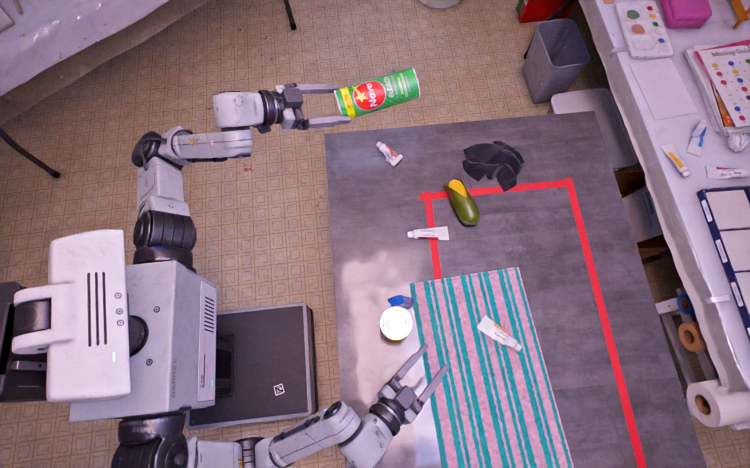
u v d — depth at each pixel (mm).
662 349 1088
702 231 1177
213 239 1959
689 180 1230
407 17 2399
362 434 766
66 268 547
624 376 1066
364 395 1053
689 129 1287
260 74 2270
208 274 1903
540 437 1016
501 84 2243
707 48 1362
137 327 696
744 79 1309
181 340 750
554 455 1003
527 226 1201
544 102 2205
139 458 671
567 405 1044
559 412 1039
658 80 1346
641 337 1098
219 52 2321
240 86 2245
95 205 2018
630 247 1180
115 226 1982
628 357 1081
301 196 2030
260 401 1497
